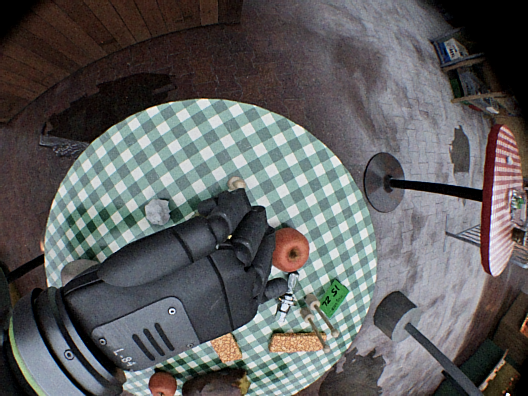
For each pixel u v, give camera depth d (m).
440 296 1.810
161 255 0.075
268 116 0.278
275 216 0.322
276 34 1.010
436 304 1.838
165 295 0.076
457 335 2.221
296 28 0.991
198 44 1.010
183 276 0.079
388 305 1.591
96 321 0.065
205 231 0.079
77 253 0.314
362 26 0.952
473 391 0.542
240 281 0.088
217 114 0.273
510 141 0.284
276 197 0.314
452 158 1.328
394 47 1.002
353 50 1.044
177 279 0.078
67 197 0.285
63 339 0.052
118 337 0.067
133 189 0.294
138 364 0.077
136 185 0.293
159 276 0.076
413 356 2.093
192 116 0.271
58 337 0.051
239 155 0.293
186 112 0.268
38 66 0.627
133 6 0.573
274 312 0.371
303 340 0.380
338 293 0.345
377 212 1.436
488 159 0.341
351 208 0.326
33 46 0.435
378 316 1.661
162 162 0.287
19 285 1.387
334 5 0.889
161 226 0.314
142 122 0.266
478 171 1.379
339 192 0.317
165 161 0.287
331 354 0.421
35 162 1.112
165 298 0.075
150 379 0.367
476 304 2.079
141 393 0.425
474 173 1.385
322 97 1.173
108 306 0.068
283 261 0.284
